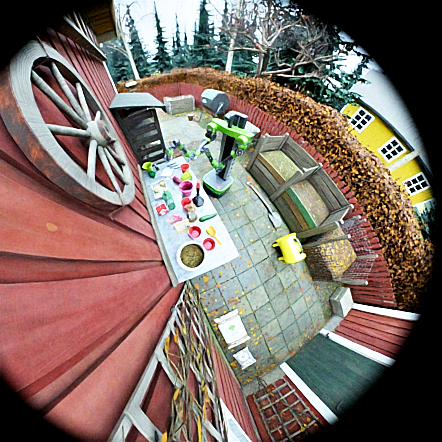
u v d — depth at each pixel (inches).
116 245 12.82
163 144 48.05
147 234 26.80
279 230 68.40
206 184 73.22
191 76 128.28
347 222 39.22
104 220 13.01
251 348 43.48
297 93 44.63
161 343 9.21
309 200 54.45
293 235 50.83
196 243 30.51
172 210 40.55
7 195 2.18
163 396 4.58
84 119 8.46
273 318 49.11
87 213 10.10
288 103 53.34
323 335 34.07
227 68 109.27
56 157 4.43
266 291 55.76
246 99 86.26
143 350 7.39
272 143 62.69
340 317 34.74
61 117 6.15
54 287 3.85
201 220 36.98
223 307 54.86
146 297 13.77
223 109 91.44
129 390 3.30
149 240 28.56
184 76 139.40
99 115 12.60
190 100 125.67
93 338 4.32
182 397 4.64
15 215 2.63
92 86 13.13
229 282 59.74
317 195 55.33
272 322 48.23
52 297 3.45
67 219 6.67
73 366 2.29
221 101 83.41
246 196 78.67
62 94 5.47
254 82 62.62
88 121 9.07
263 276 59.16
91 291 6.43
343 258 37.35
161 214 39.33
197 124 121.36
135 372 4.90
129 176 21.65
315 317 43.79
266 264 61.51
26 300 2.05
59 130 4.78
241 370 37.91
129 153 37.99
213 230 36.72
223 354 42.79
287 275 57.60
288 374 26.08
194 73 116.64
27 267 2.95
